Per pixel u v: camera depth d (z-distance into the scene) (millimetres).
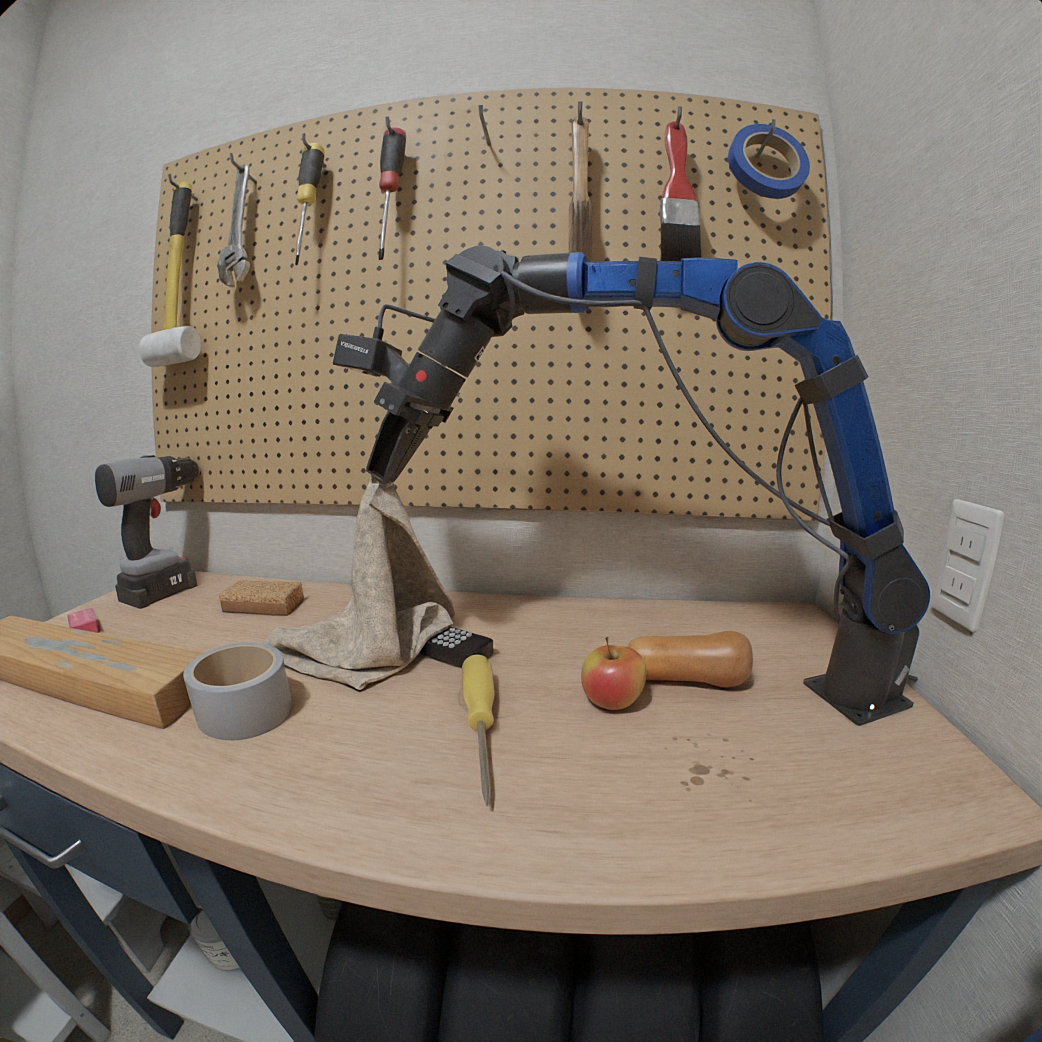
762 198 540
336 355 434
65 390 719
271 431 684
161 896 289
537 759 356
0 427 711
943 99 290
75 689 338
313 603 653
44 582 843
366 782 319
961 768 285
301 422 677
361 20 518
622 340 612
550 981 395
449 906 237
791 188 481
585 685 417
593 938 439
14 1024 364
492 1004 376
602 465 654
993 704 305
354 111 552
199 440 699
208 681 384
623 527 688
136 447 731
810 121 497
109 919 555
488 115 544
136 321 674
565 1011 377
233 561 763
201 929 580
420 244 601
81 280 661
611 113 530
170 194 598
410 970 402
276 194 592
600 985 389
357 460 683
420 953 419
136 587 580
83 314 678
